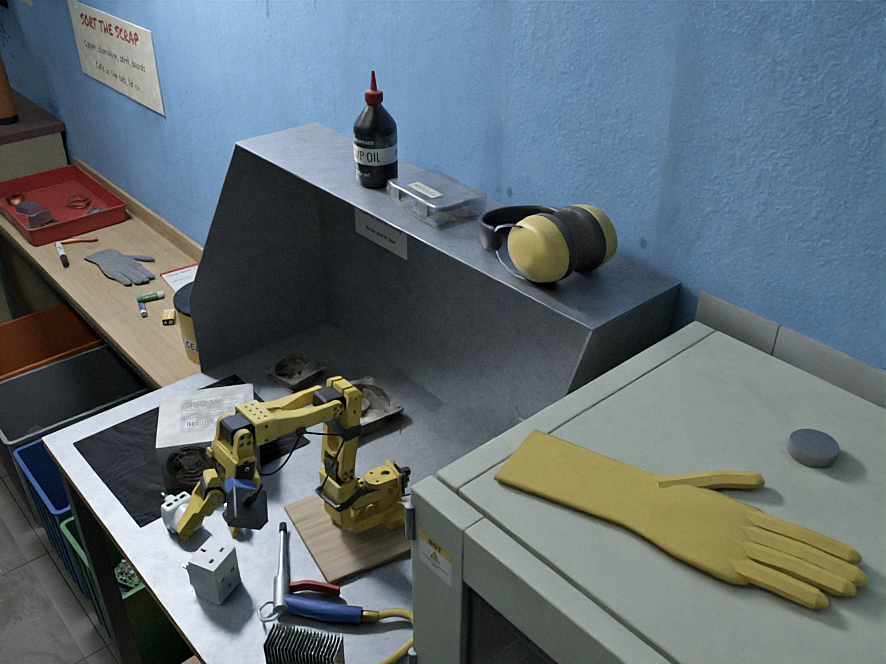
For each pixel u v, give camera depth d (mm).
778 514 710
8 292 2713
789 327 944
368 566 1185
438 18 1202
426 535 743
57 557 2314
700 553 657
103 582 1597
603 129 1046
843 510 714
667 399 846
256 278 1592
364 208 1215
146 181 2308
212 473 1035
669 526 682
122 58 2123
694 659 588
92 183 2539
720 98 910
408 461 1388
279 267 1618
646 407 835
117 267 2137
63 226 2281
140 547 1222
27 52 2724
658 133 987
